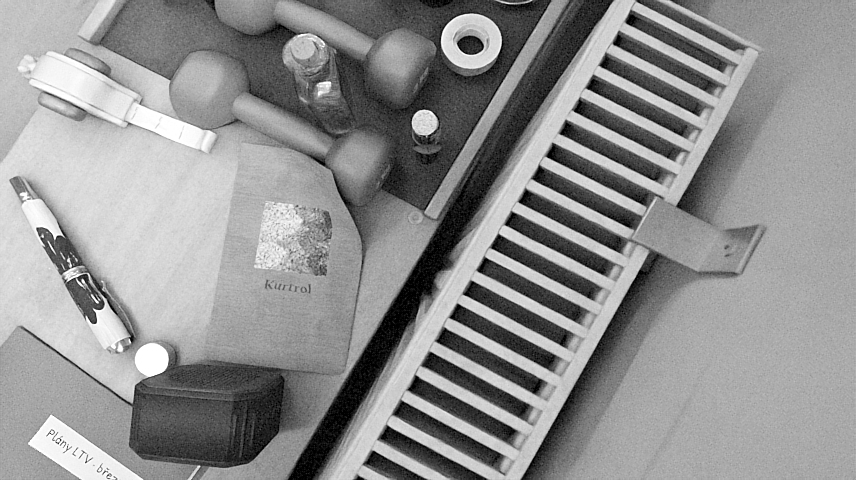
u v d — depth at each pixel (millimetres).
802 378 187
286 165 500
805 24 355
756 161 314
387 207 506
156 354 481
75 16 1098
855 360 171
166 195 506
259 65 513
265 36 515
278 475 487
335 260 500
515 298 301
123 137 510
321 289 499
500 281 317
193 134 507
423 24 516
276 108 466
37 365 490
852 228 205
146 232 503
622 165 323
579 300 301
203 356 495
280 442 489
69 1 1100
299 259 501
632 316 359
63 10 1099
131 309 498
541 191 306
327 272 500
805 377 186
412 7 517
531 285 317
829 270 204
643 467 249
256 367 494
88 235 503
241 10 458
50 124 511
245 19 466
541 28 502
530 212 305
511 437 309
